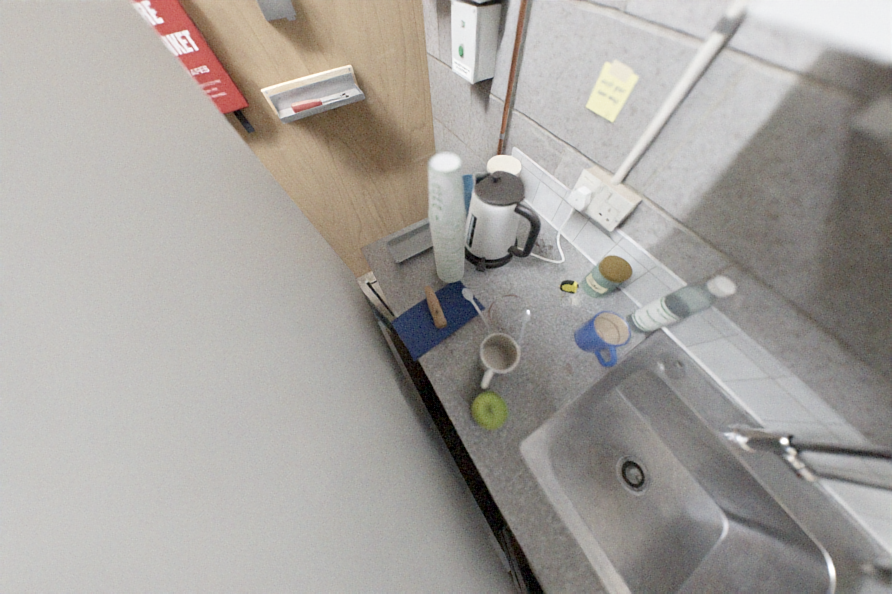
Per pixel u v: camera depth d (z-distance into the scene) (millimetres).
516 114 646
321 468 157
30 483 52
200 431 98
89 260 91
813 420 383
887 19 90
